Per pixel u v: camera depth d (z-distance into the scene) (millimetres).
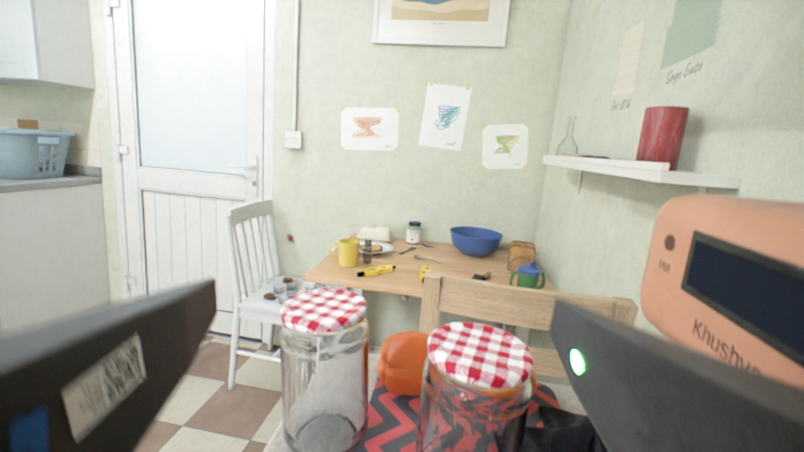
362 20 1800
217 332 2284
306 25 1850
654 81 860
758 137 549
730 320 138
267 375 1918
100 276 2265
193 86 2029
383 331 2068
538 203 1807
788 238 121
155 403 74
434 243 1869
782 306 116
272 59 1909
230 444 1477
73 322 61
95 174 2193
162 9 1983
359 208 1968
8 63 1838
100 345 59
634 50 977
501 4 1670
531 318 740
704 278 154
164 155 2133
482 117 1782
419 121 1836
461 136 1813
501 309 751
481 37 1709
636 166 668
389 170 1905
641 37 945
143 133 2131
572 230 1311
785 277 116
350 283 1279
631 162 688
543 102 1725
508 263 1486
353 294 394
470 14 1699
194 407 1660
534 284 1275
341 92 1878
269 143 1991
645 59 914
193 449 1441
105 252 2282
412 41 1758
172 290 82
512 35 1699
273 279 2002
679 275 173
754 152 554
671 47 804
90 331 58
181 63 2018
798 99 491
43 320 1962
